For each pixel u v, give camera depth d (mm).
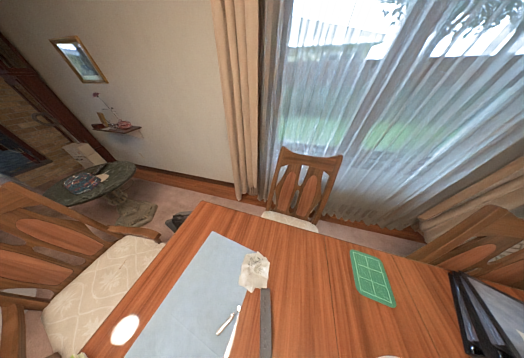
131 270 743
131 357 373
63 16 1076
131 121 1679
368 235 1360
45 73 1549
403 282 499
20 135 1840
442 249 513
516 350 319
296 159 779
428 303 452
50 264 648
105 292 665
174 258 576
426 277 510
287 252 590
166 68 1122
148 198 1812
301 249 599
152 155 2055
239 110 939
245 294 479
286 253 586
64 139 2220
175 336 403
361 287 488
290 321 425
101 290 673
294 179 848
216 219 729
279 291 484
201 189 1957
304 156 757
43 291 1034
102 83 1385
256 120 919
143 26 968
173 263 561
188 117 1391
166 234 1398
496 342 349
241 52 720
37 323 898
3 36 1329
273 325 418
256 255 532
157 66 1132
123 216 1448
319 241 626
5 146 2306
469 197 844
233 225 699
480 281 466
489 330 368
